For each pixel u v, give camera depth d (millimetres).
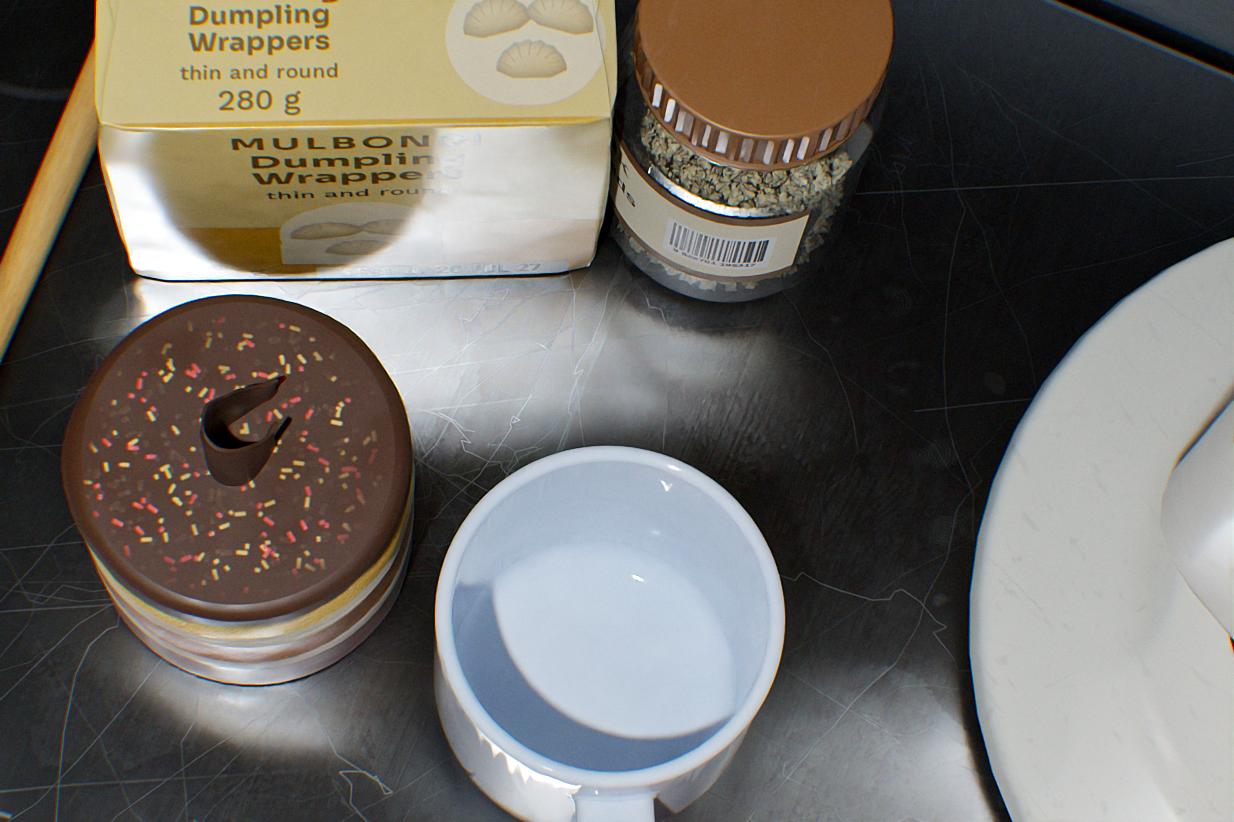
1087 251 868
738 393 849
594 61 755
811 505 841
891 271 862
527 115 749
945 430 850
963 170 872
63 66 862
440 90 750
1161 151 878
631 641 817
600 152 770
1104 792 800
